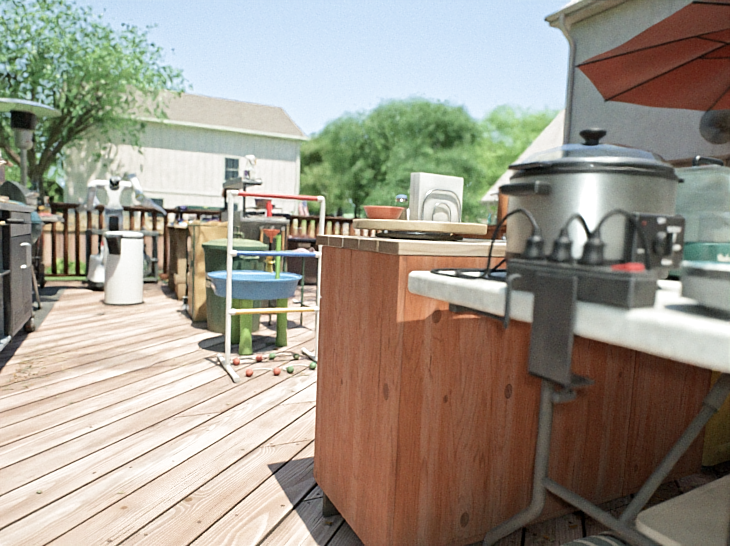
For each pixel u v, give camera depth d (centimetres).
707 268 54.2
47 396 226.7
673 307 61.6
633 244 77.6
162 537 129.2
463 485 118.1
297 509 145.3
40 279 562.4
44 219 483.6
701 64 462.3
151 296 543.4
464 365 114.7
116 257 470.3
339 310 132.2
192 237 419.8
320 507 146.8
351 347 125.5
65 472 159.7
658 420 150.3
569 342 64.2
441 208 126.0
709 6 325.2
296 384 261.5
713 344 49.3
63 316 412.1
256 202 550.0
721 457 178.2
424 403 110.7
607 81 471.5
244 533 132.7
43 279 566.6
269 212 498.7
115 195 586.6
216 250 365.5
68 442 181.2
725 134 749.4
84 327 374.3
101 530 130.6
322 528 136.5
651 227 78.6
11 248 278.6
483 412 118.6
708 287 53.3
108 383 249.2
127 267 474.5
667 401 151.5
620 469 144.3
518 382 122.8
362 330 119.9
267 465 171.4
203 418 210.3
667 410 151.9
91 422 200.3
